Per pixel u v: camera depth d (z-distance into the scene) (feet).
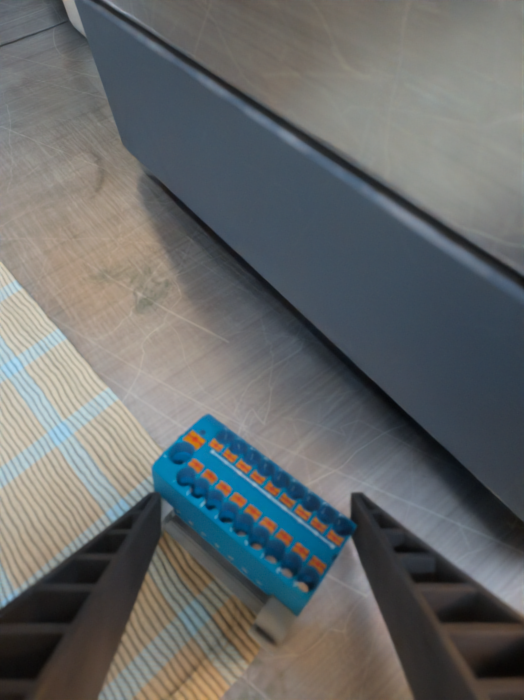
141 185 0.970
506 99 0.280
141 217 0.915
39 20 1.388
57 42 1.365
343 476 0.608
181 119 0.667
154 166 0.878
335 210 0.484
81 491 0.606
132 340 0.752
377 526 0.424
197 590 0.533
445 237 0.388
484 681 0.237
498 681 0.237
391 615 0.362
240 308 0.773
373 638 0.508
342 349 0.651
